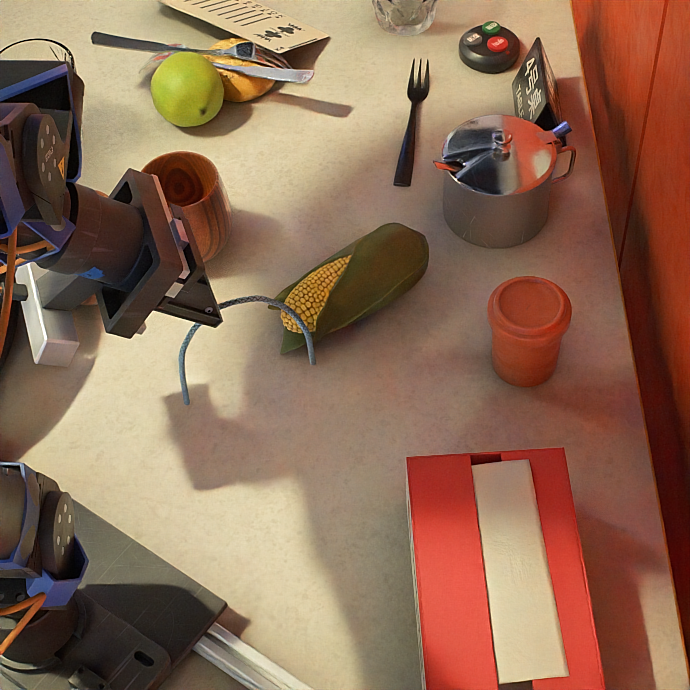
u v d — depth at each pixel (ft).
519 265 3.827
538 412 3.518
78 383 3.640
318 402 3.568
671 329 3.611
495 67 4.300
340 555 3.287
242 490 3.412
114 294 3.112
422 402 3.553
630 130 4.092
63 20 4.578
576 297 3.747
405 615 3.183
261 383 3.614
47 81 2.821
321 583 3.243
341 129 4.196
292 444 3.490
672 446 3.648
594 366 3.600
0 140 2.480
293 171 4.094
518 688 2.907
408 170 4.062
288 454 3.472
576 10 5.089
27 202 2.636
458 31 4.456
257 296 3.334
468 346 3.659
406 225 3.939
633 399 3.530
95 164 4.149
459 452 3.453
